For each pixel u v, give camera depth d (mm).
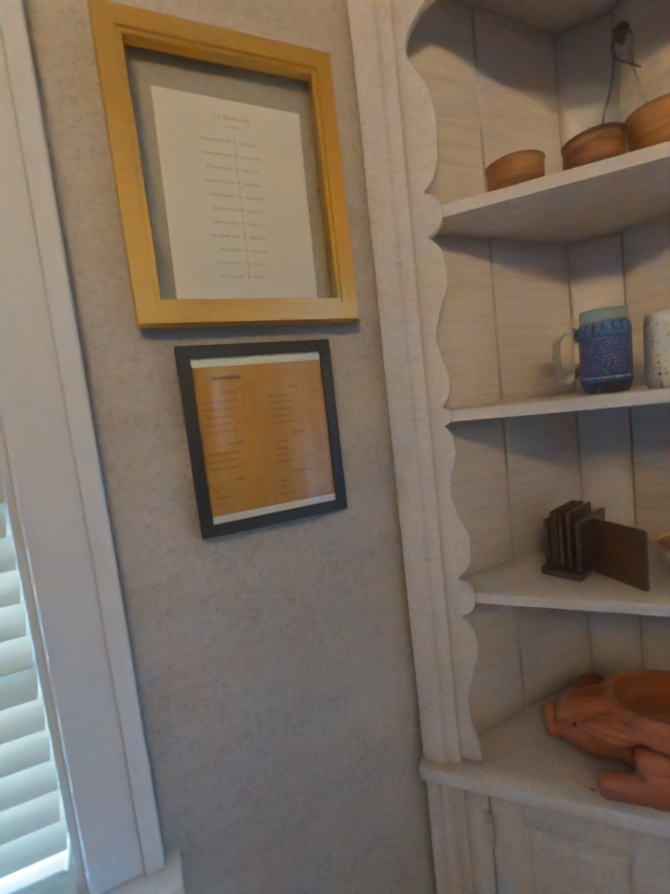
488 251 833
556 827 762
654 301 842
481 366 838
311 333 712
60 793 597
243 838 701
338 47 710
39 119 533
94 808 596
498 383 857
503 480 873
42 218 538
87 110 573
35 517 555
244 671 690
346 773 773
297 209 678
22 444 546
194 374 622
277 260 667
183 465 640
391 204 712
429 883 859
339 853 774
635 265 863
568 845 765
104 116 571
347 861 782
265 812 715
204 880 679
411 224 715
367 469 765
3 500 567
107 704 597
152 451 623
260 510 668
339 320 693
